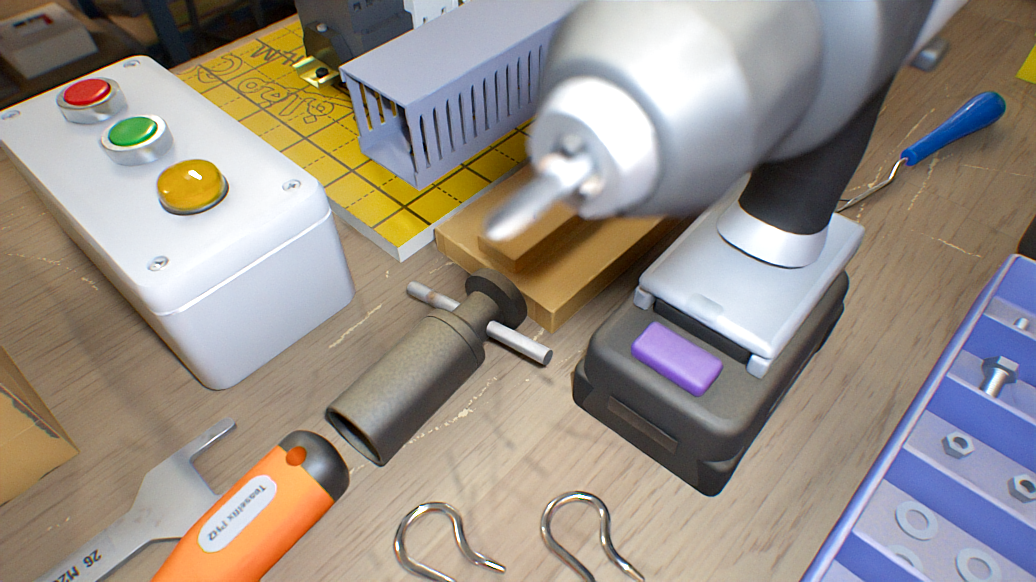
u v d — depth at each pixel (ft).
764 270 0.896
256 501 0.818
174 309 0.887
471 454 0.975
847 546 0.821
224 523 0.804
